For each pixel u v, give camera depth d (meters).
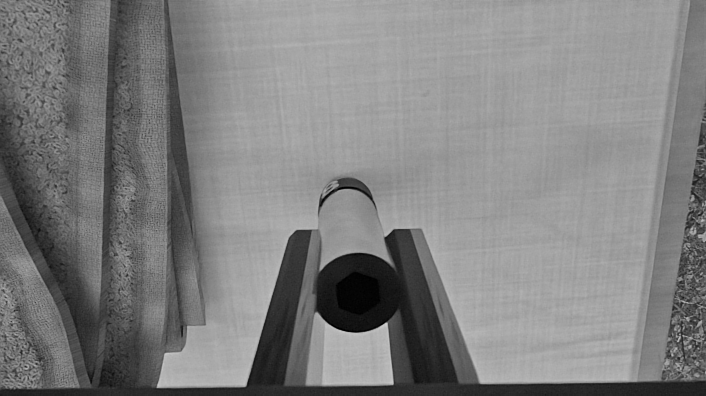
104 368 0.132
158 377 0.134
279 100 0.133
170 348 0.138
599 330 0.161
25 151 0.110
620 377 0.168
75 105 0.108
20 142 0.109
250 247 0.146
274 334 0.071
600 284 0.156
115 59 0.109
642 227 0.151
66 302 0.122
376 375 0.162
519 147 0.141
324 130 0.136
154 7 0.108
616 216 0.149
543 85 0.136
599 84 0.137
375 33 0.129
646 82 0.137
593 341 0.163
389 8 0.128
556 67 0.135
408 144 0.139
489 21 0.130
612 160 0.144
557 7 0.130
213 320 0.152
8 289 0.111
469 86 0.135
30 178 0.112
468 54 0.132
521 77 0.135
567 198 0.147
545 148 0.141
